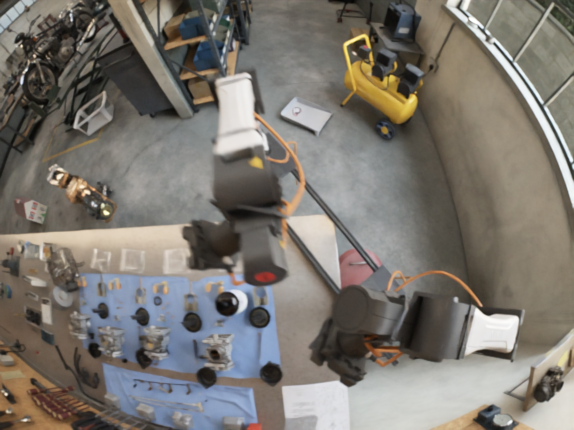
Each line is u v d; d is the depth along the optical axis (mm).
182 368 623
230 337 618
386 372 1080
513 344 205
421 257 1542
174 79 1636
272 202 289
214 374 594
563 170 558
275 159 805
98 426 373
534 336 675
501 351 212
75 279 733
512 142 918
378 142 1860
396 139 1863
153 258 747
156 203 1810
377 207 1684
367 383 991
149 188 1862
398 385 885
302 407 565
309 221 757
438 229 1595
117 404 547
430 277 1490
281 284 700
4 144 2352
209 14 1367
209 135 1985
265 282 278
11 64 1992
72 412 376
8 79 2006
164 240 766
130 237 778
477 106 1169
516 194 946
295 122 1928
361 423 631
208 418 559
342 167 1802
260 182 246
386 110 1623
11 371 365
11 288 723
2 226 1958
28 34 896
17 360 489
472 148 1330
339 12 2673
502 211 1085
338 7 2744
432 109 1767
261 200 261
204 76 1820
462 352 179
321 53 2289
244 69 336
